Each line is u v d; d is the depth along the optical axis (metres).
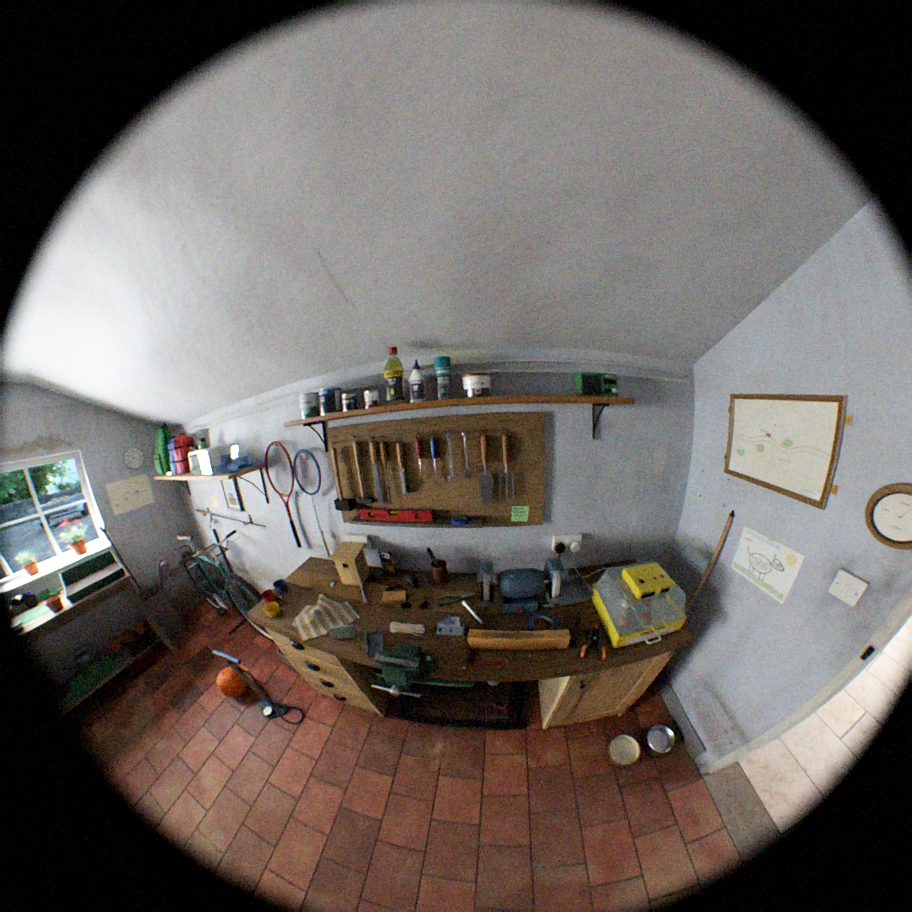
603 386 0.826
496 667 0.627
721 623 0.585
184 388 0.785
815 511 0.277
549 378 0.958
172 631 0.843
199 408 1.050
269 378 0.956
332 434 1.077
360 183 0.259
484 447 1.004
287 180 0.197
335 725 0.758
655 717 0.657
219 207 0.176
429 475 1.080
